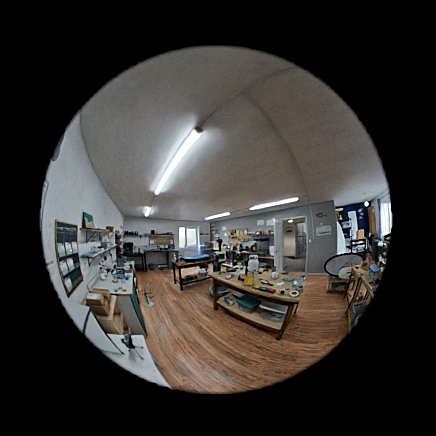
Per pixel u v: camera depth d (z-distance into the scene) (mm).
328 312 630
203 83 250
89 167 547
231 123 588
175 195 2072
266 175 1354
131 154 747
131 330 585
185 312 1602
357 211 1769
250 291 1184
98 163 628
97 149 446
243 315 1261
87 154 402
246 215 4743
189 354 571
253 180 1532
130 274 1335
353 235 1814
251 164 1130
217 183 1651
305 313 980
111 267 1240
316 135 461
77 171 333
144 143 669
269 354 443
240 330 1085
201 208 3266
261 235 3891
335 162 655
